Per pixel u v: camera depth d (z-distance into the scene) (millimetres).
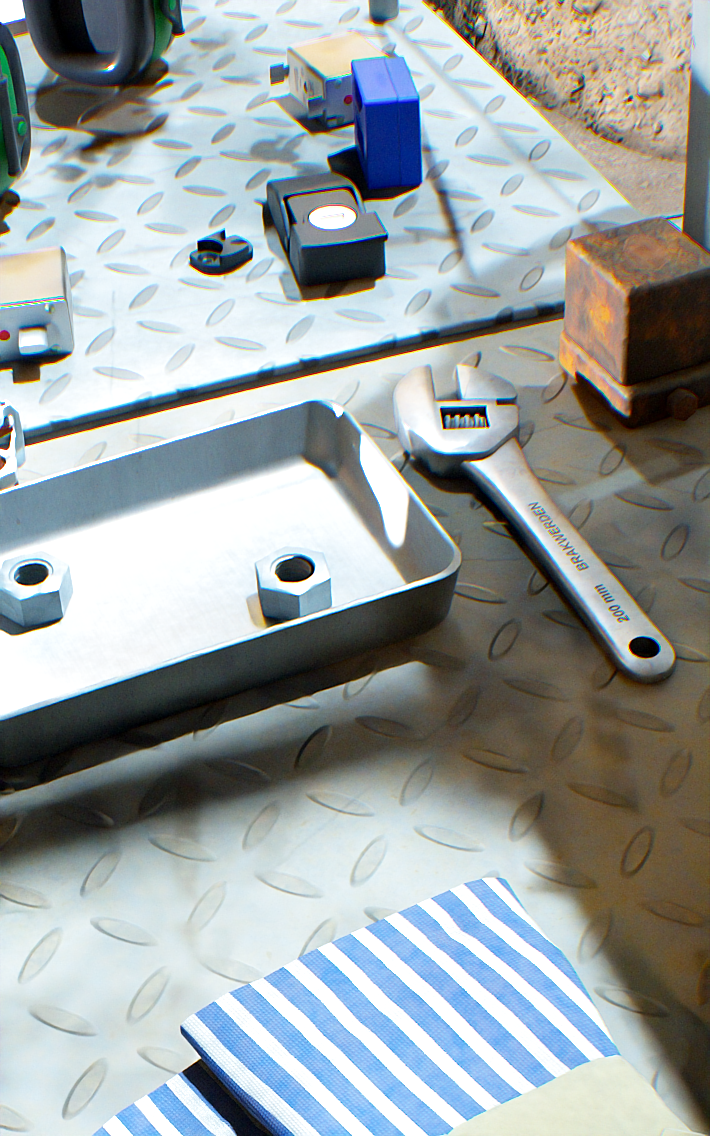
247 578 799
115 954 689
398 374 885
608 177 2593
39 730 734
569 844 696
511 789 716
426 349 895
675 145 2601
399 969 627
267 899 697
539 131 1019
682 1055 635
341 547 805
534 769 721
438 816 712
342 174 1007
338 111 1035
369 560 798
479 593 784
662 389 829
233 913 694
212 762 741
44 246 991
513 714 739
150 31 1061
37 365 921
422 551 780
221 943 685
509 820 706
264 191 1003
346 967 630
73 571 814
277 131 1045
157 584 803
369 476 809
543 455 836
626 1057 637
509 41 2766
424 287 929
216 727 753
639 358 818
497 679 752
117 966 686
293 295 936
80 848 722
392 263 945
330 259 927
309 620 738
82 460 869
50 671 777
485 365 882
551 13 2685
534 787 715
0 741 733
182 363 908
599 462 829
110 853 719
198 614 788
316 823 716
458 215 969
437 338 912
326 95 1026
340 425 823
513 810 709
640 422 837
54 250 931
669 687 739
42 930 700
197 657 733
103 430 881
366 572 793
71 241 991
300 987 628
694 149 898
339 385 884
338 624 745
